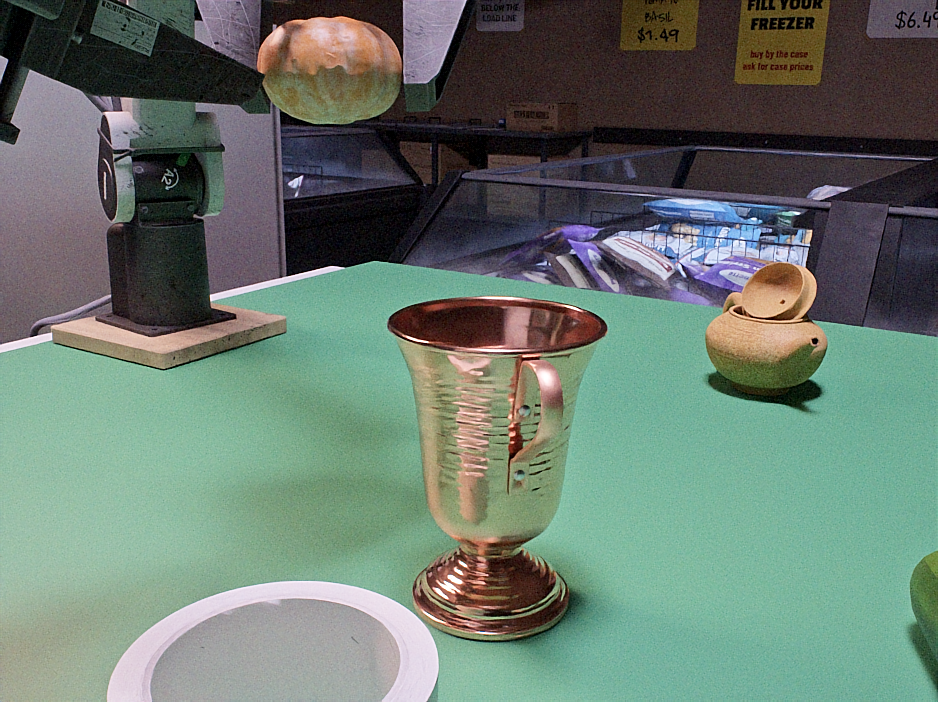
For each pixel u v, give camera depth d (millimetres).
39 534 467
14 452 569
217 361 762
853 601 418
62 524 478
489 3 7032
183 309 792
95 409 646
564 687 355
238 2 394
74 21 308
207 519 486
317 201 4147
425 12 394
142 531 472
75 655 370
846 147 5822
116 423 620
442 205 2408
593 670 365
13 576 427
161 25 331
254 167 1641
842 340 857
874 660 375
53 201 1477
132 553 450
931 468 567
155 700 284
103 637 382
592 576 436
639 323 907
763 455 583
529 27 6891
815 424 639
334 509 500
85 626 389
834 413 662
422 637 301
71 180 1484
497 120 7222
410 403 668
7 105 315
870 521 496
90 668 361
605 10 6531
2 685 351
